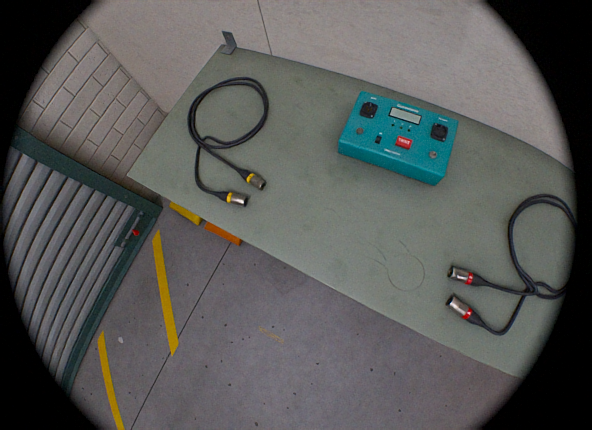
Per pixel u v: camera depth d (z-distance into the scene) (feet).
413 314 1.203
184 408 3.845
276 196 1.496
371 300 1.254
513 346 1.071
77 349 4.231
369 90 1.616
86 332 4.341
